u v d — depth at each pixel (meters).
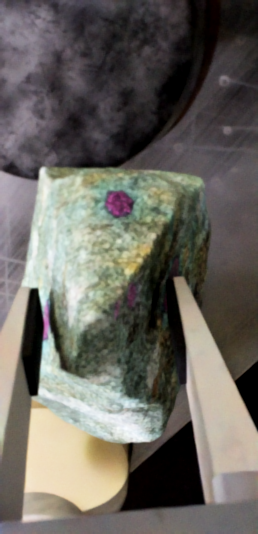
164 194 0.184
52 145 0.279
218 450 0.129
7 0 0.250
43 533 0.095
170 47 0.259
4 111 0.271
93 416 0.243
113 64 0.262
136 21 0.254
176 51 0.260
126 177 0.188
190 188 0.207
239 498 0.114
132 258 0.168
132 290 0.167
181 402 0.598
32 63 0.262
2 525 0.096
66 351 0.170
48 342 0.192
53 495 0.427
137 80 0.266
